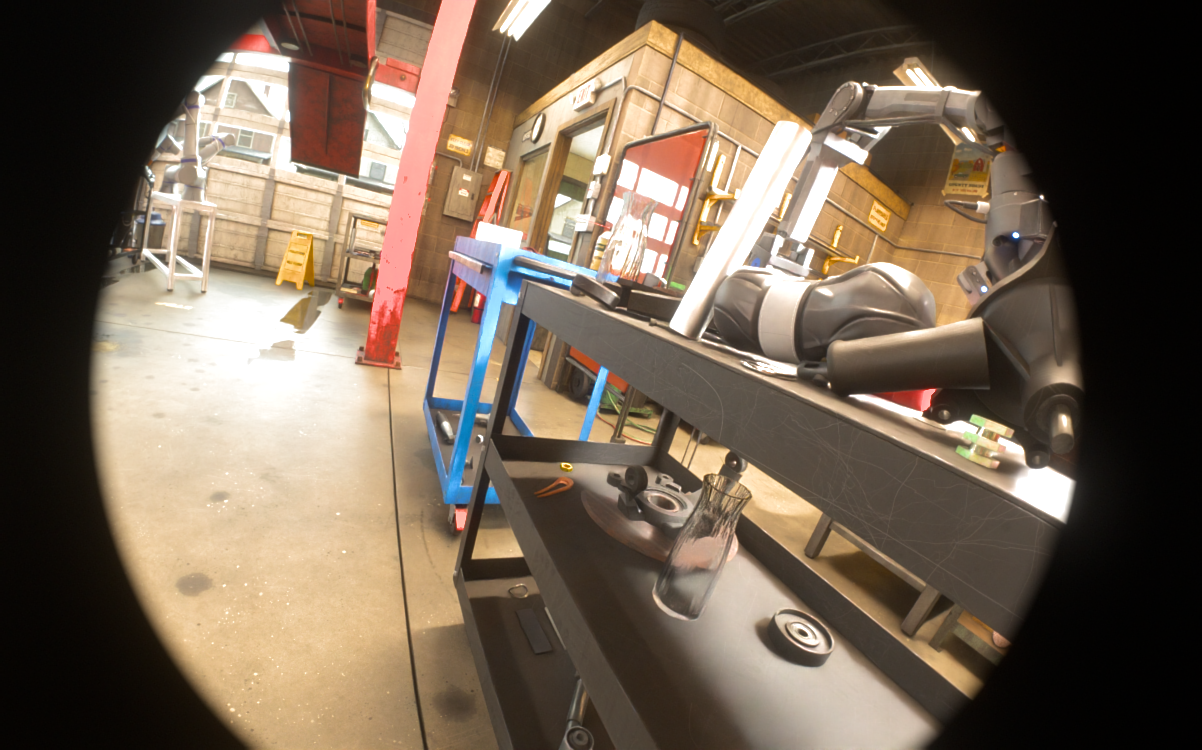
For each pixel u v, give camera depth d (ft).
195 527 3.287
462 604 2.940
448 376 9.426
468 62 16.131
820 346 1.227
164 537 3.031
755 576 2.441
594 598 1.928
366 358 8.741
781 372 1.190
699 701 1.509
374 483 4.829
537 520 2.409
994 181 1.200
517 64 16.890
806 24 14.742
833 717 1.537
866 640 1.969
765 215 1.462
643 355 1.436
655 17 9.528
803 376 1.285
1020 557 0.519
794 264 2.320
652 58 8.809
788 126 1.356
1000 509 0.561
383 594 3.368
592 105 10.748
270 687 2.307
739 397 1.056
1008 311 0.796
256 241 15.223
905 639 4.494
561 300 2.101
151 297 8.673
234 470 4.205
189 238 14.048
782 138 1.370
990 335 0.826
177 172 10.626
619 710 1.283
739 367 1.105
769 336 1.342
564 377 10.700
